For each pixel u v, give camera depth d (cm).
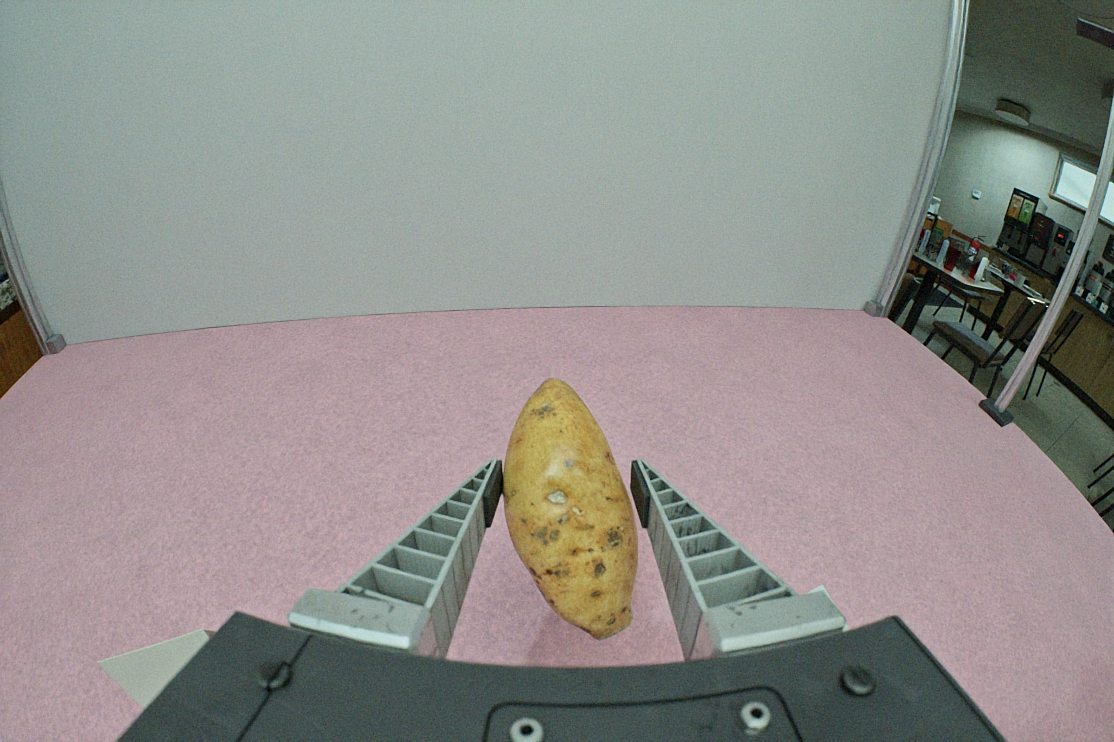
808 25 38.2
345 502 28.5
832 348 55.4
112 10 19.0
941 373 52.4
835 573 24.9
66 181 28.4
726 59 41.0
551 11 35.5
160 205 36.5
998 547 23.9
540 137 44.4
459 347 48.0
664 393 43.2
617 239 54.0
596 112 43.6
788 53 40.7
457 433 36.1
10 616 9.7
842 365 51.3
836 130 48.1
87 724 8.3
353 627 6.3
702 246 56.8
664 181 50.1
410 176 44.1
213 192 38.3
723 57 40.8
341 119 38.2
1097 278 178.3
